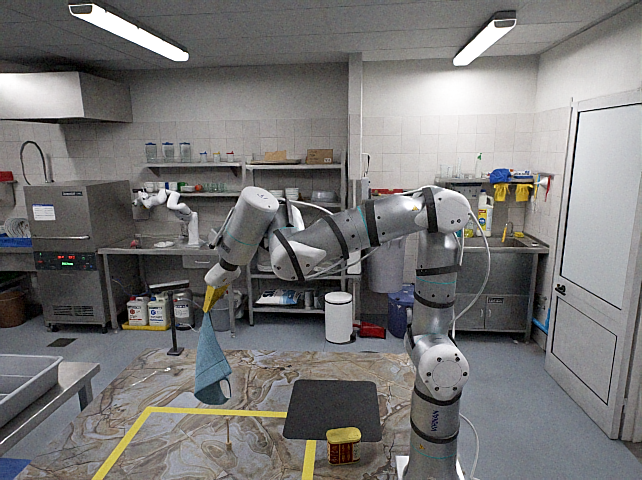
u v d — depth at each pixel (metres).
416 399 1.120
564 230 3.184
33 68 4.307
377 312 4.704
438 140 4.247
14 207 4.929
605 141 2.717
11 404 1.502
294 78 4.275
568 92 3.412
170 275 4.891
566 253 3.176
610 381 2.666
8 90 3.788
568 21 2.924
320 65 4.221
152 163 4.379
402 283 4.313
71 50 3.549
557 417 2.892
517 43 3.529
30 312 4.914
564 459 2.510
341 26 2.941
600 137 2.768
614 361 2.619
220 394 1.288
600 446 2.614
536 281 3.999
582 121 2.967
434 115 4.202
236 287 4.832
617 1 2.534
